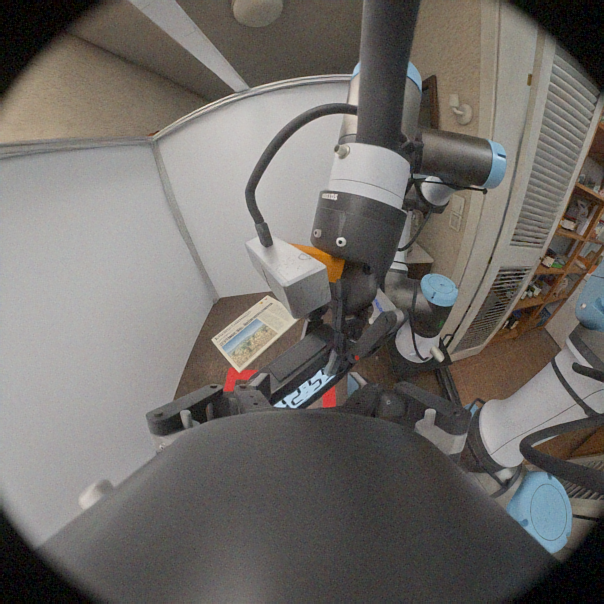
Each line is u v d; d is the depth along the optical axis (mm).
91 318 229
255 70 700
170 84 492
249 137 384
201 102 875
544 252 443
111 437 199
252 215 112
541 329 975
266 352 558
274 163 448
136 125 431
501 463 71
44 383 99
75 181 144
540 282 698
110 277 287
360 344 140
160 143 342
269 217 573
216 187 489
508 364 953
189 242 603
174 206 498
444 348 412
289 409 80
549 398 52
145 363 378
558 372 51
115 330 295
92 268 233
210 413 92
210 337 638
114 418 228
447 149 109
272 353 552
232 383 487
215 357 566
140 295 391
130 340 340
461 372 1096
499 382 890
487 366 1035
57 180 105
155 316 446
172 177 438
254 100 299
